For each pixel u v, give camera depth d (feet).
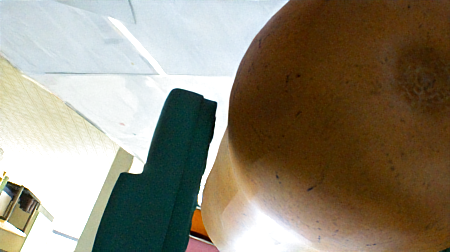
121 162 8.943
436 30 0.298
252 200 0.364
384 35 0.289
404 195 0.275
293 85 0.286
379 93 0.277
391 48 0.288
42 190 18.561
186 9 0.892
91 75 1.274
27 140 12.608
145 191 0.293
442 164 0.275
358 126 0.273
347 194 0.280
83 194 16.612
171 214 0.290
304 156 0.284
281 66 0.295
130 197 0.289
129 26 1.008
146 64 1.125
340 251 0.321
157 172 0.305
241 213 0.436
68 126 10.427
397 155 0.271
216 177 0.478
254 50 0.326
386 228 0.287
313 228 0.308
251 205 0.394
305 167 0.286
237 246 0.526
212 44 0.965
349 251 0.316
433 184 0.275
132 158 8.991
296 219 0.311
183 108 0.345
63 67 1.290
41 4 1.044
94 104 1.466
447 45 0.297
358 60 0.280
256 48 0.324
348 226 0.293
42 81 1.429
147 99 1.306
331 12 0.296
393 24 0.292
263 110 0.300
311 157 0.282
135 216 0.281
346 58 0.280
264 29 0.332
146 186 0.296
